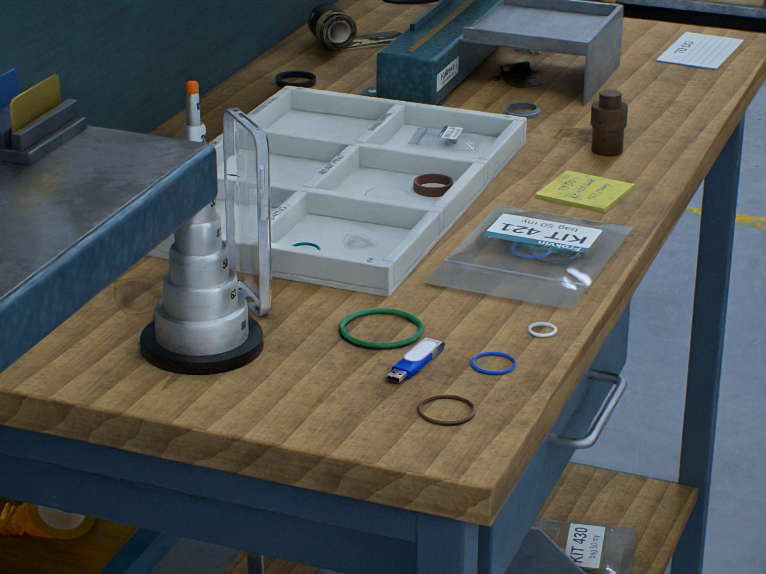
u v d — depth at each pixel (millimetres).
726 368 3486
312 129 2040
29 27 1769
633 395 3388
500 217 1799
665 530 2513
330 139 1945
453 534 1436
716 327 2505
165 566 2877
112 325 1613
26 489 1654
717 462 3173
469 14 2243
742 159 4467
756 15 4970
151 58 2016
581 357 1585
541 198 1878
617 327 1832
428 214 1764
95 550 2434
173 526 1609
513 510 1549
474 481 1381
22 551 2431
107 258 957
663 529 2515
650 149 2008
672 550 2482
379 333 1602
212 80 2170
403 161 1918
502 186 1909
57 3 1811
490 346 1581
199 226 1510
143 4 1979
